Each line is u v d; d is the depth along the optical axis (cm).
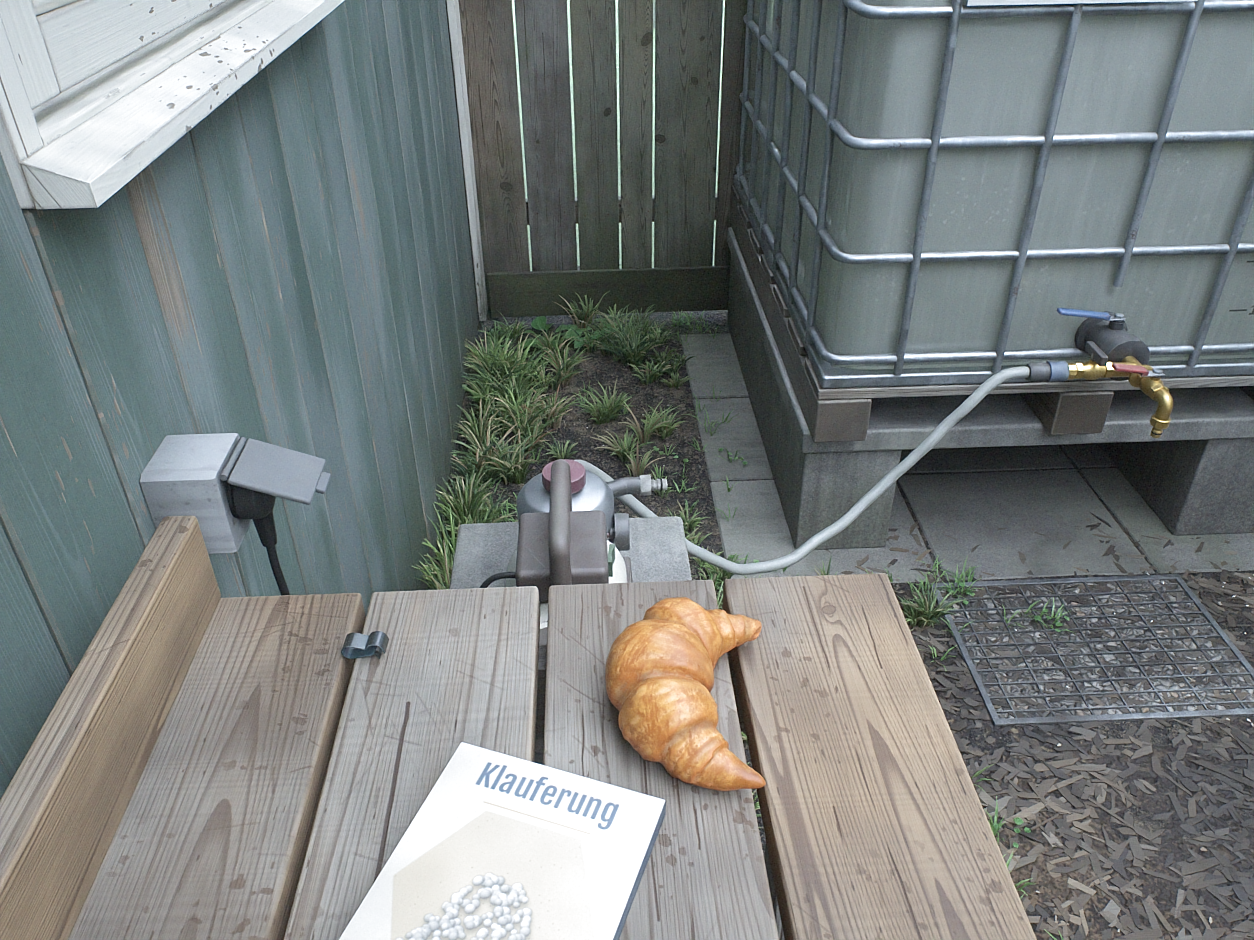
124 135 64.4
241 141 94.8
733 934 46.7
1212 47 150.1
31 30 59.1
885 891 48.4
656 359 269.9
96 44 67.2
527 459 236.1
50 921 45.2
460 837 49.8
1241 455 197.2
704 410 254.0
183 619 60.8
